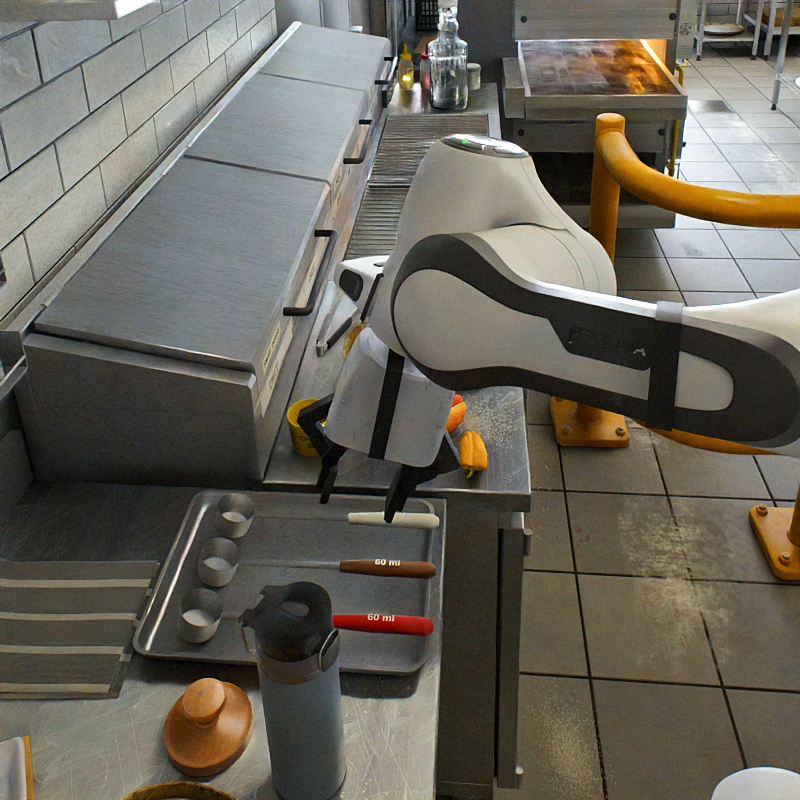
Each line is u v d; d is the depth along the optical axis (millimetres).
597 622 2083
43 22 1450
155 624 1083
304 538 1209
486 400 1491
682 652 1999
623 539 2322
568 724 1850
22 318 1310
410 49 6338
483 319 496
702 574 2204
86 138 1607
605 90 3649
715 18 7454
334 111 2402
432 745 932
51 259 1475
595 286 575
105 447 1334
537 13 3802
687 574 2206
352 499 1249
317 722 820
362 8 5560
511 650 1430
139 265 1494
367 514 1196
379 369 685
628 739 1814
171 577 1148
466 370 509
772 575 2192
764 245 3884
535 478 2552
